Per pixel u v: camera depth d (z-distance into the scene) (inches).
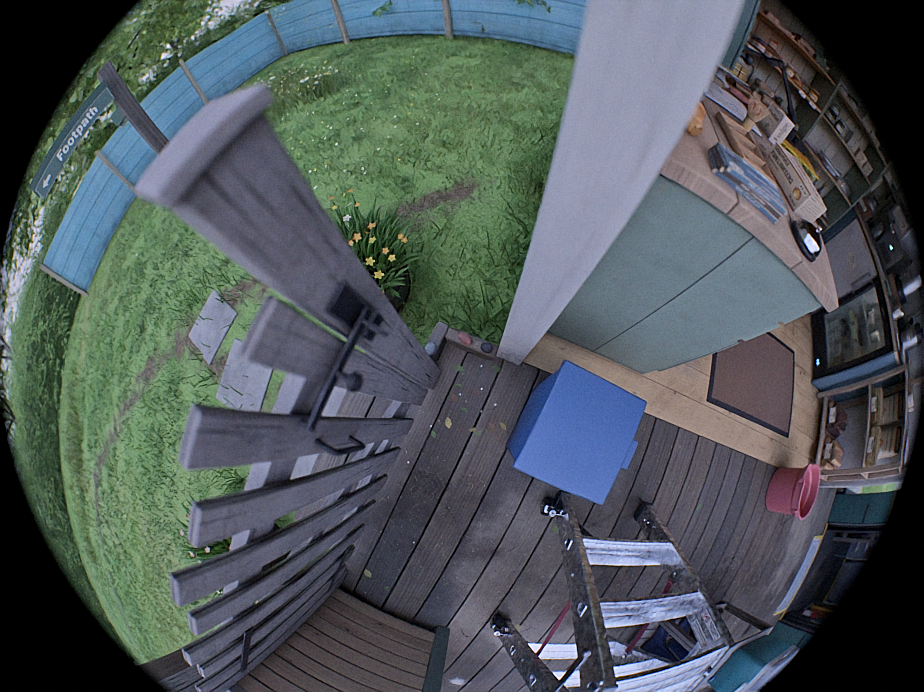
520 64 95.33
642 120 6.06
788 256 9.87
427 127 80.03
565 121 7.60
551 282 18.12
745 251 12.87
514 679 25.30
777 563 22.63
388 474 39.91
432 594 33.46
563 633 29.04
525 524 36.70
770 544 26.14
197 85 93.92
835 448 22.10
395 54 107.29
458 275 61.74
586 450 24.56
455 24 104.92
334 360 13.85
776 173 10.87
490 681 25.43
